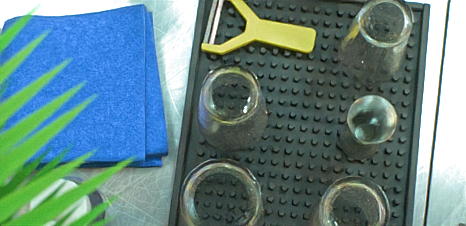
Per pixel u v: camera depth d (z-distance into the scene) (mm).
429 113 999
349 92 1000
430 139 993
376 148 975
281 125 987
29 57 988
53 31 999
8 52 990
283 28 1000
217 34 1008
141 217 979
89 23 1004
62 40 997
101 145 972
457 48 1013
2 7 1028
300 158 986
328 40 1012
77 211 813
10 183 438
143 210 981
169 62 1013
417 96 991
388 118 902
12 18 1007
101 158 969
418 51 1008
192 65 1001
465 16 1020
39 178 418
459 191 981
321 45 1011
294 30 999
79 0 1028
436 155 989
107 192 985
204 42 1002
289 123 994
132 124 976
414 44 1010
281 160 986
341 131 984
